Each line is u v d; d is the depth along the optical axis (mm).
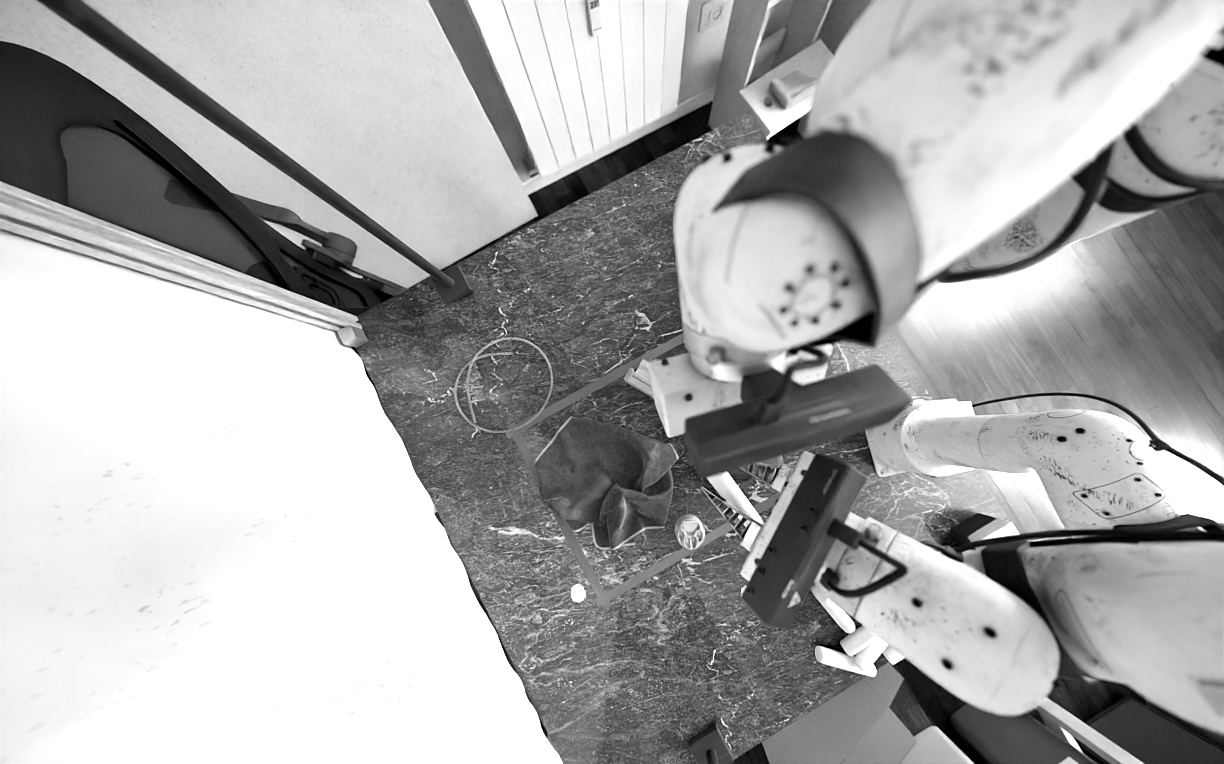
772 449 162
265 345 431
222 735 242
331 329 550
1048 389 1298
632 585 551
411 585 447
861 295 113
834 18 1144
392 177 920
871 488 567
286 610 312
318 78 677
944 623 180
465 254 1318
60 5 192
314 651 316
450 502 562
